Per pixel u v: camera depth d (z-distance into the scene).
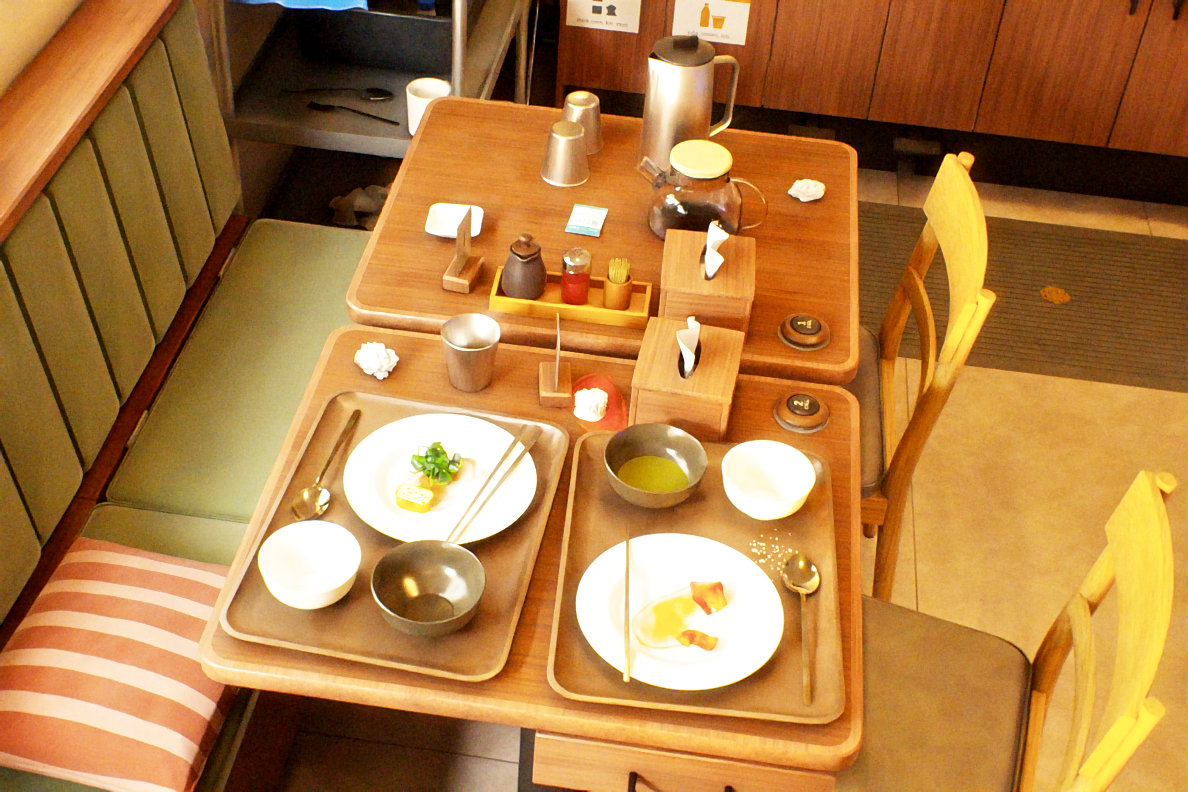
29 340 2.003
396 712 2.489
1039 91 3.580
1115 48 3.489
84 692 1.794
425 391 1.966
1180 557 2.857
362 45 3.038
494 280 2.157
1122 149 3.718
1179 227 3.719
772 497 1.835
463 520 1.777
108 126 2.207
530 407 1.953
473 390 1.966
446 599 1.684
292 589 1.683
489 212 2.286
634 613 1.686
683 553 1.743
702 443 1.892
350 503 1.771
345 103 2.962
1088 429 3.123
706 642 1.653
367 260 2.177
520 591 1.689
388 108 2.957
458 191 2.325
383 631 1.654
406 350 2.028
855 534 1.811
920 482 2.975
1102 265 3.568
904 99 3.639
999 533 2.879
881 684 1.995
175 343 2.478
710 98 2.321
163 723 1.785
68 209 2.094
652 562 1.733
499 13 3.285
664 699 1.600
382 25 2.997
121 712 1.783
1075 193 3.810
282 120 2.902
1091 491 2.982
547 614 1.690
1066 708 2.569
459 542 1.733
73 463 2.122
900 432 3.085
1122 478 3.015
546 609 1.695
